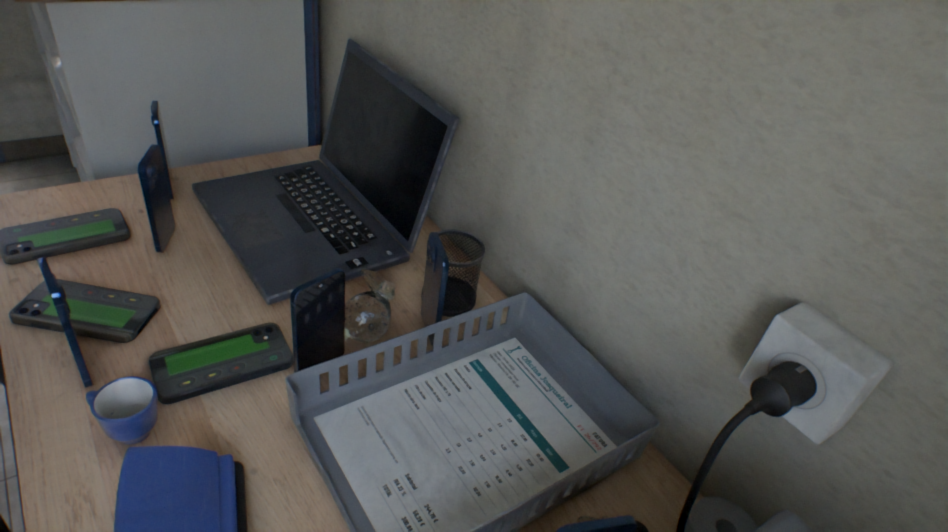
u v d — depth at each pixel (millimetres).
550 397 786
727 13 541
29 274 838
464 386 780
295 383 690
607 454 654
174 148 1207
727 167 579
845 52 472
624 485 703
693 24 571
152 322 800
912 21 433
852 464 554
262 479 648
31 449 640
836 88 484
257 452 672
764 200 557
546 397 785
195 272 886
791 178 532
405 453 691
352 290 902
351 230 989
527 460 706
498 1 789
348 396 744
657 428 748
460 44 881
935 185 447
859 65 467
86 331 760
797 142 520
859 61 466
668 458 746
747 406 491
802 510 609
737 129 561
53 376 714
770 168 545
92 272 857
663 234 663
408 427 719
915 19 431
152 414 647
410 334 757
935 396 483
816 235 526
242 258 899
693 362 675
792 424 542
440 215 1057
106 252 894
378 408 735
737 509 650
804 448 589
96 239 896
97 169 1150
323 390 751
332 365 708
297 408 675
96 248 898
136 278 860
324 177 1106
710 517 638
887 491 534
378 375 765
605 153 703
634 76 641
